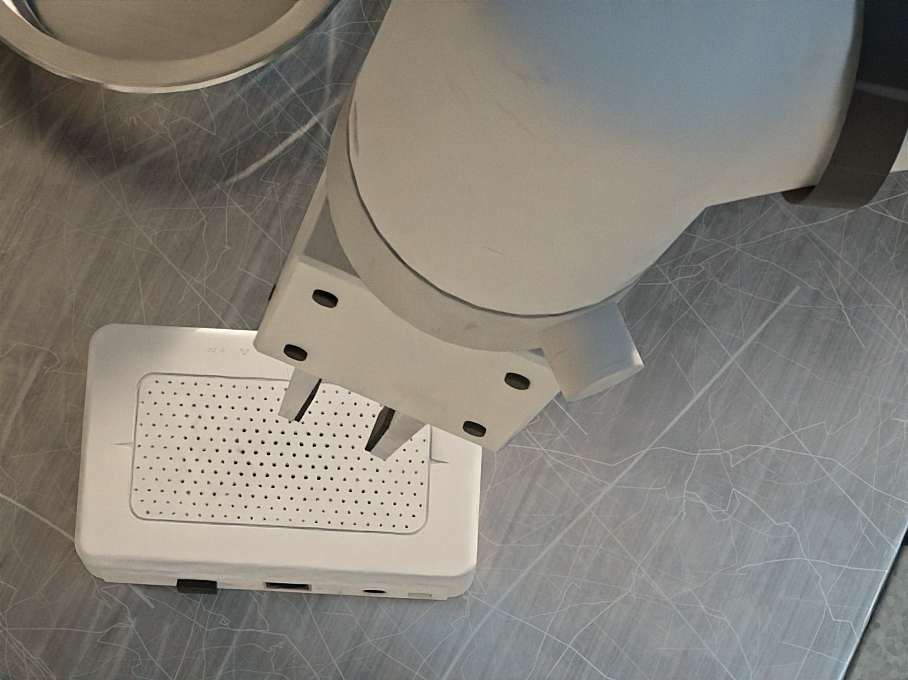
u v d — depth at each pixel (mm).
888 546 888
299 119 904
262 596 876
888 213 907
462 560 853
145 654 871
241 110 903
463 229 507
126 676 870
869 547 887
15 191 895
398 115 497
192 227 896
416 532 854
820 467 891
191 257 894
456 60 457
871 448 893
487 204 491
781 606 883
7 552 875
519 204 484
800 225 905
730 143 458
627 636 879
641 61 447
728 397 894
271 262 895
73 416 884
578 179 464
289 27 855
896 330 900
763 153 471
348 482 856
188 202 897
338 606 877
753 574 884
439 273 535
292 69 906
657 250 522
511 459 887
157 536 850
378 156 519
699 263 901
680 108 450
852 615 883
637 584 882
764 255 902
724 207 905
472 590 879
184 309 891
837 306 900
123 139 900
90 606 873
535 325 553
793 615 882
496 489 885
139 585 875
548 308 542
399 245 537
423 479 857
